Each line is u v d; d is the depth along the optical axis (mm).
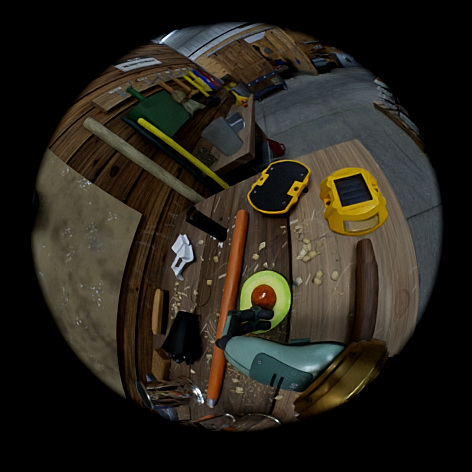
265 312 139
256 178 346
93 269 246
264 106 3042
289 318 174
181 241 367
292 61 3041
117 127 349
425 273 303
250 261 256
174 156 514
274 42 2229
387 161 771
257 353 70
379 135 862
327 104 1600
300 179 232
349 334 108
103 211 303
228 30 1210
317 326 142
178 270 350
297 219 234
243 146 560
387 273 109
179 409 132
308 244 202
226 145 680
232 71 2930
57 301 110
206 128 812
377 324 88
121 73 271
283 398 94
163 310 324
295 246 216
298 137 1684
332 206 177
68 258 186
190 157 516
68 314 127
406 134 544
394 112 568
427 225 376
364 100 1078
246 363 68
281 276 166
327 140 1348
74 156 214
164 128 446
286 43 1699
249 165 1059
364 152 185
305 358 52
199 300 287
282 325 171
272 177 276
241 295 190
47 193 129
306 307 165
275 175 274
